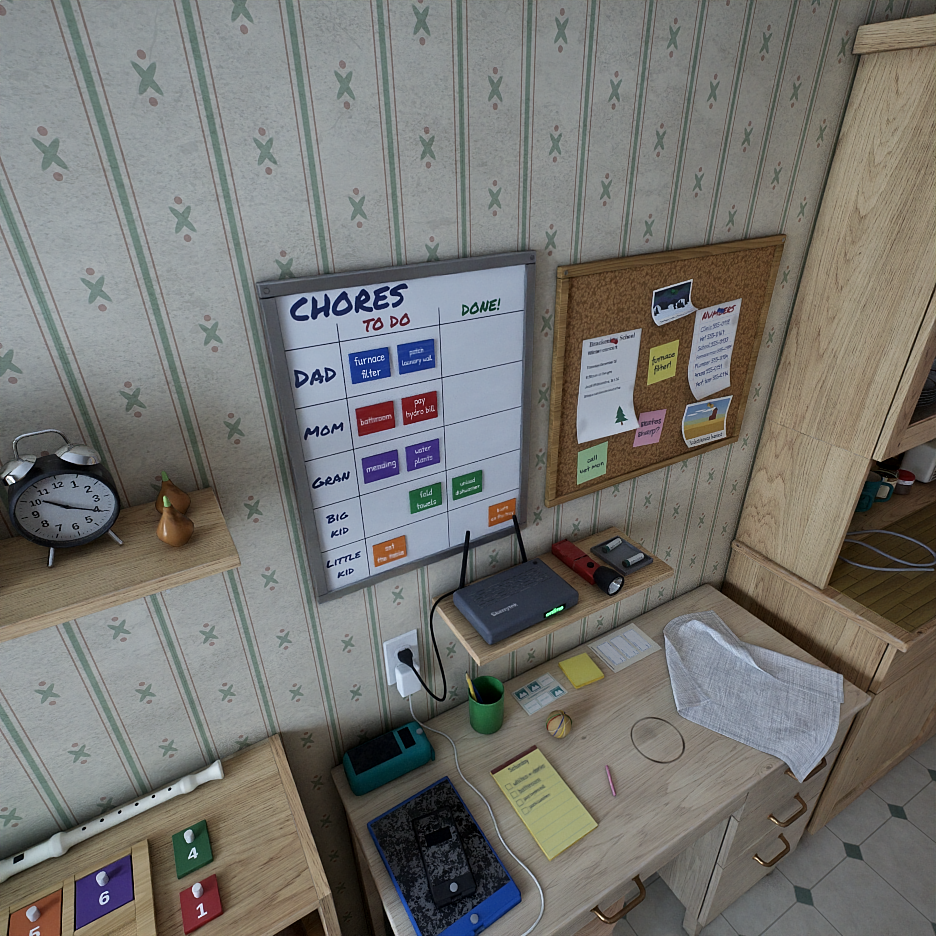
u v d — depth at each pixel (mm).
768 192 1133
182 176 659
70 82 584
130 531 729
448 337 903
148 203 653
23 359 656
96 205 632
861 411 1259
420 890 987
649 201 999
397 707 1220
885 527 1669
